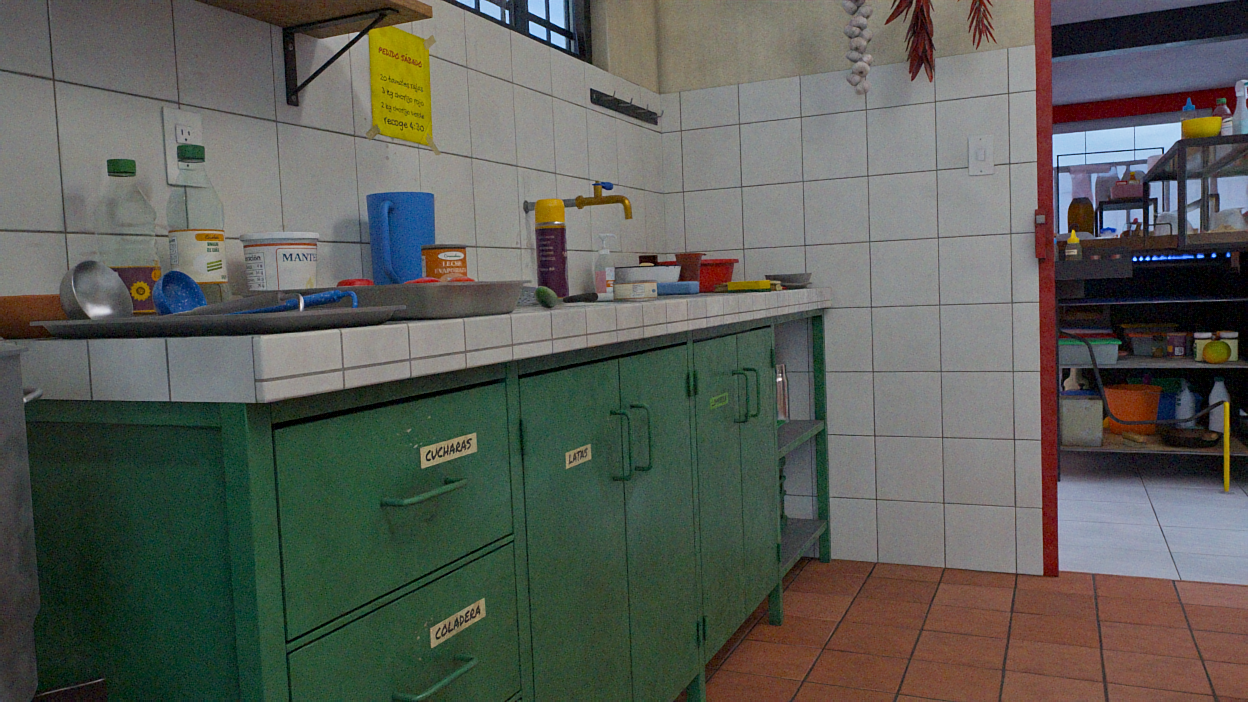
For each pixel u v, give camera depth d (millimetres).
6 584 706
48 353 991
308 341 920
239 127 1579
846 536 3103
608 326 1532
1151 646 2306
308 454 955
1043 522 2853
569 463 1457
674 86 3236
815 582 2897
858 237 3017
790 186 3094
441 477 1158
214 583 936
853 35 2856
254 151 1608
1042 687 2105
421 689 1116
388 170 1929
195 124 1492
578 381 1493
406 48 1984
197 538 941
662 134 3264
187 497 943
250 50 1603
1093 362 3980
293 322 938
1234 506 3577
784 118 3087
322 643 970
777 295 2454
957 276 2903
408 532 1099
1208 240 3804
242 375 880
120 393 950
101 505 996
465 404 1208
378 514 1050
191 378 908
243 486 890
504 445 1292
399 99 1961
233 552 902
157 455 956
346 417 1008
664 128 3259
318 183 1746
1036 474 2851
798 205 3088
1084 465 4429
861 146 2992
